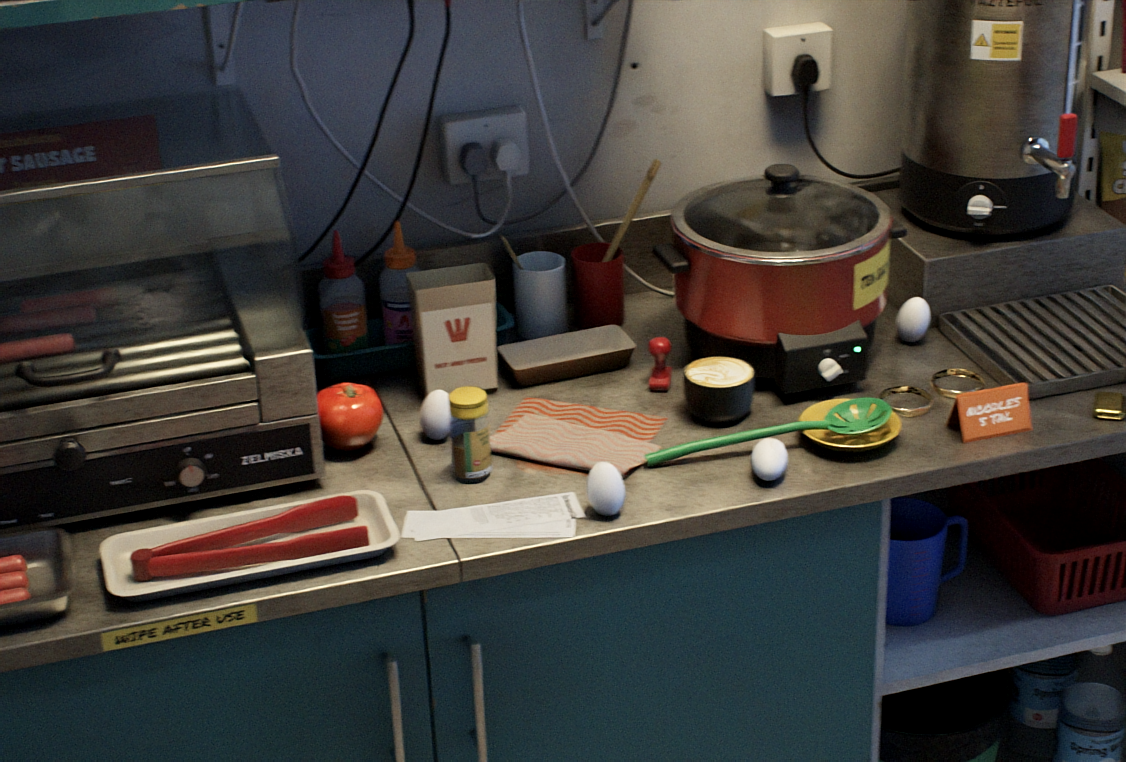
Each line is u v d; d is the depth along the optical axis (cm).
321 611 210.6
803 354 237.3
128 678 206.9
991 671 274.0
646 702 229.6
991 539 264.1
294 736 216.5
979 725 260.4
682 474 225.8
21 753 206.8
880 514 228.2
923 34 250.7
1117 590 256.5
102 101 239.8
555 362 252.3
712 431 234.8
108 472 215.8
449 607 215.4
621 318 261.0
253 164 215.2
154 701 209.0
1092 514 271.9
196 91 242.8
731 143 268.6
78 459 210.4
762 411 238.9
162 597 205.6
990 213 254.9
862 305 240.0
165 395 214.2
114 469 215.9
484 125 252.7
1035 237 258.6
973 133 250.8
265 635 209.7
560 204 264.7
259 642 209.9
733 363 238.1
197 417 216.0
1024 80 246.9
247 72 243.7
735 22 261.1
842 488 222.4
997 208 254.4
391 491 224.4
